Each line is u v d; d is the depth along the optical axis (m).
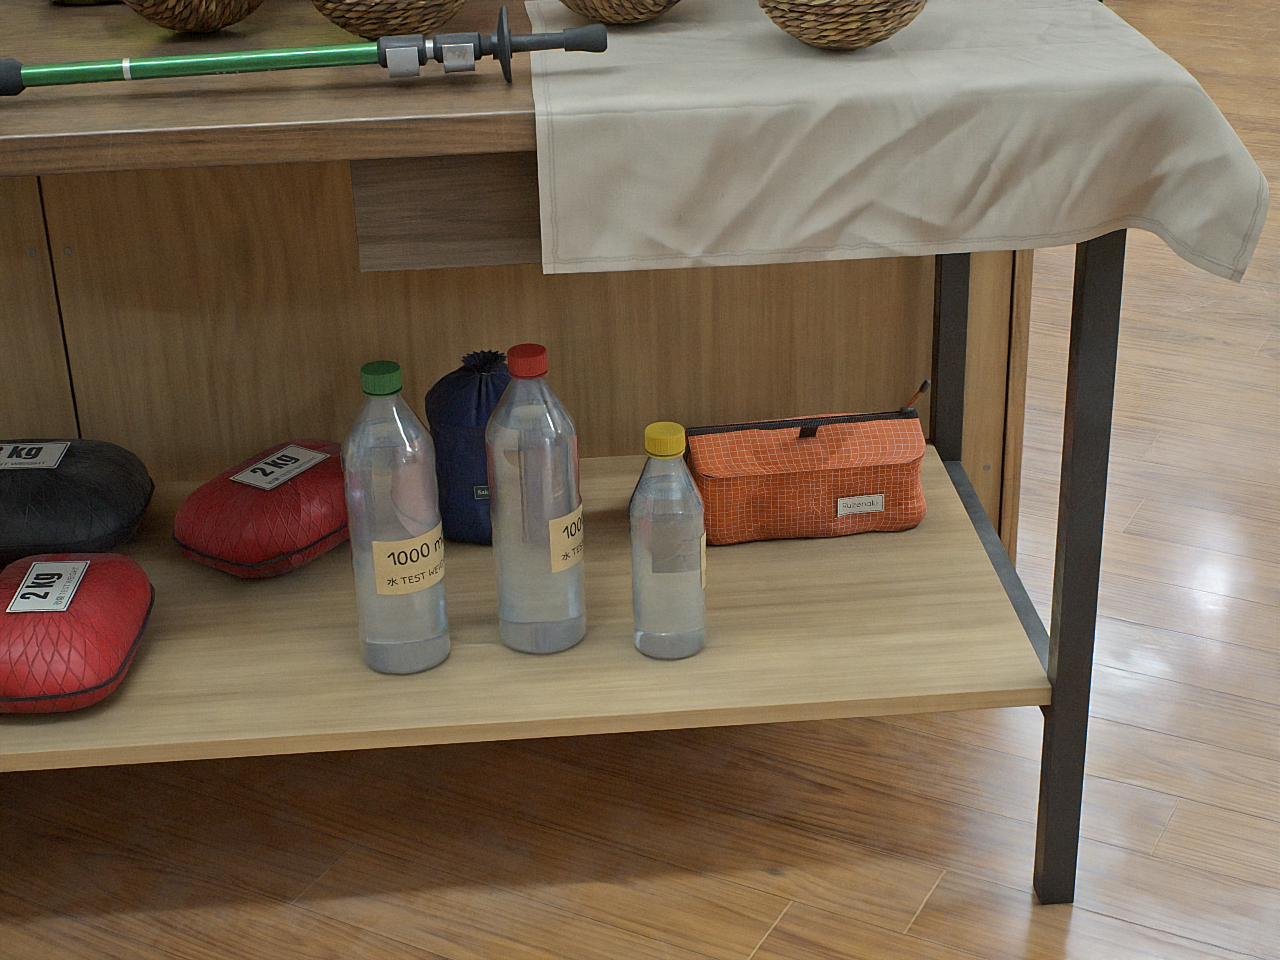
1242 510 2.450
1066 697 1.691
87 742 1.665
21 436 2.117
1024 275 2.114
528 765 2.003
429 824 1.919
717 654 1.761
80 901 1.829
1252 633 2.189
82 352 2.082
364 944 1.762
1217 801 1.913
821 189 1.449
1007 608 1.817
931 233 1.469
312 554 1.903
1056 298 3.104
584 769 1.994
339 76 1.514
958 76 1.456
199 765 2.021
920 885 1.813
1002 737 2.022
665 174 1.436
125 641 1.725
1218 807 1.905
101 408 2.110
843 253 1.471
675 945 1.748
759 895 1.807
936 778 1.962
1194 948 1.723
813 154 1.437
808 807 1.925
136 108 1.451
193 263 2.050
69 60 1.584
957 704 1.698
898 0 1.469
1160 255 3.261
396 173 1.462
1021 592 1.879
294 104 1.447
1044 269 3.219
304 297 2.073
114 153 1.407
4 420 2.108
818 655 1.754
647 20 1.642
